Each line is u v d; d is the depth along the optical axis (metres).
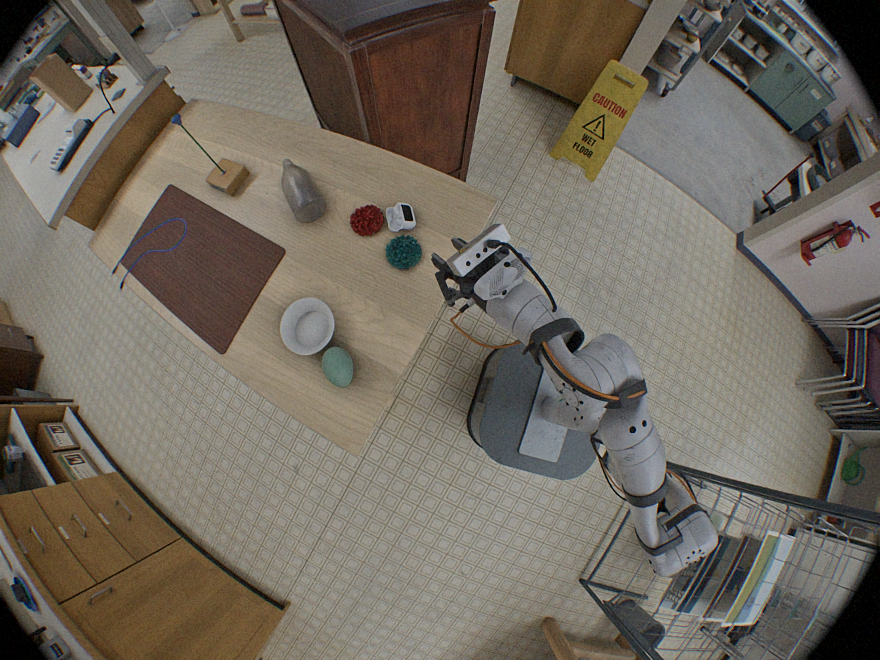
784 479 1.194
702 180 1.537
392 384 0.600
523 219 1.458
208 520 1.209
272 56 1.721
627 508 1.222
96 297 1.407
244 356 0.609
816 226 0.886
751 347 1.348
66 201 0.541
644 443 0.302
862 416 0.974
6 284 1.452
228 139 0.710
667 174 1.532
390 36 0.522
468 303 0.455
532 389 1.031
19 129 0.566
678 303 1.391
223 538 1.196
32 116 0.600
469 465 1.272
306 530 1.217
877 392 0.684
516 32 1.242
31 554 0.406
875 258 0.640
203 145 0.710
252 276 0.634
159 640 0.542
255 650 0.757
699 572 0.733
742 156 1.607
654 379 1.326
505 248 0.474
